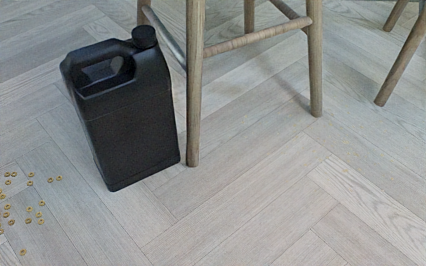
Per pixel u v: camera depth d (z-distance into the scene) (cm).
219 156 91.7
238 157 91.5
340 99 103.2
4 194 85.1
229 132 96.3
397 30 122.2
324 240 78.2
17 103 103.4
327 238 78.4
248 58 114.3
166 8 131.2
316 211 82.3
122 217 81.8
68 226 80.6
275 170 89.0
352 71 110.2
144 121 76.2
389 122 97.9
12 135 96.4
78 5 132.9
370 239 78.2
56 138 95.6
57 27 124.9
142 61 68.7
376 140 94.3
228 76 109.4
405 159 90.6
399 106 101.4
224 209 82.8
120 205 83.6
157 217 81.8
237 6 131.6
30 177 88.4
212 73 110.2
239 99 103.6
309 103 102.3
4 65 113.3
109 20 127.1
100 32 123.0
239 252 76.7
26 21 127.2
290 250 76.9
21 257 76.5
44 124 98.6
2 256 76.7
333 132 96.0
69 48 118.0
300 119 98.9
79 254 76.8
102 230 80.0
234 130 96.7
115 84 68.5
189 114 80.8
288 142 94.2
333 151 92.3
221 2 133.2
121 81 69.0
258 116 99.6
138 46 69.2
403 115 99.4
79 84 67.2
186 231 79.7
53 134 96.5
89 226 80.6
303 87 106.3
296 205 83.2
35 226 80.7
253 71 110.6
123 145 77.5
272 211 82.4
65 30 123.8
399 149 92.5
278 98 103.7
